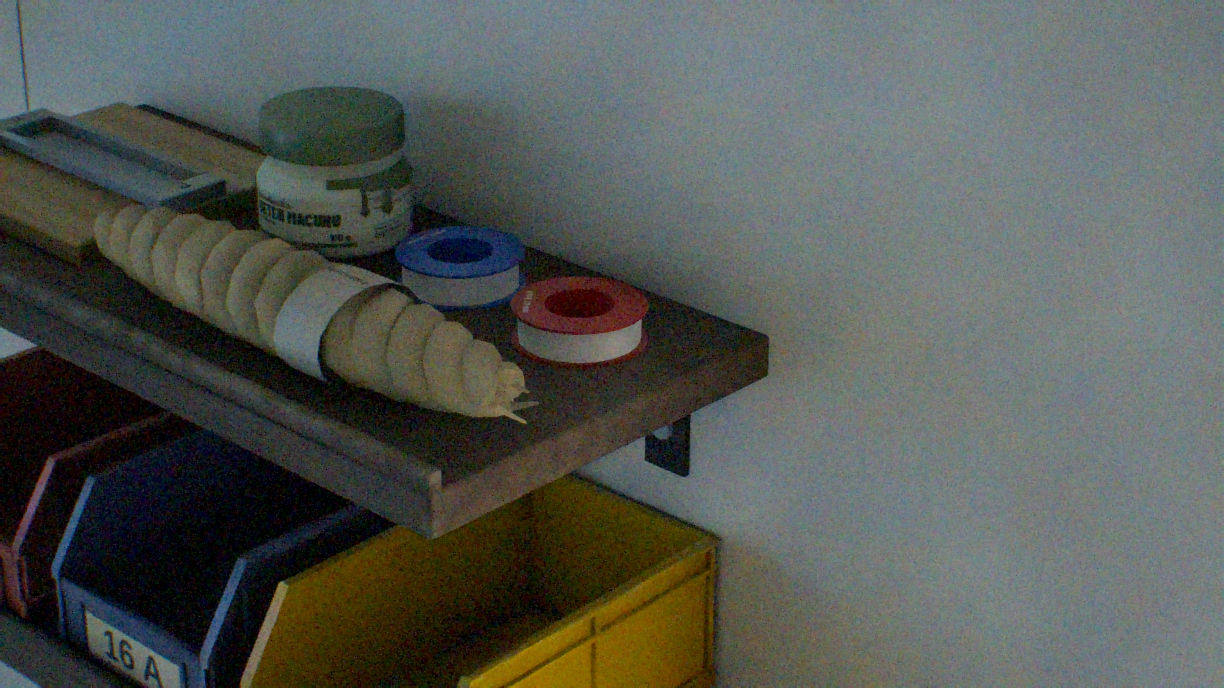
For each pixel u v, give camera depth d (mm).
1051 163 808
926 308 865
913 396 882
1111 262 804
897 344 880
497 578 1034
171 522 1053
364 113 981
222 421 875
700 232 931
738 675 994
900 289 870
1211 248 775
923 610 911
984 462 868
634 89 932
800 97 875
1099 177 796
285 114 980
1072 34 786
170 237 922
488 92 990
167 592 1060
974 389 861
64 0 1182
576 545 1026
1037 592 870
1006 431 857
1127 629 847
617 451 1003
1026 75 804
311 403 866
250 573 960
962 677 908
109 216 955
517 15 964
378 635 985
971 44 815
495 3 971
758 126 893
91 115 1115
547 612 1047
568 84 956
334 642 965
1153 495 821
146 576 1052
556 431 848
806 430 925
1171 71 765
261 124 976
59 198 1020
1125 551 837
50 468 1030
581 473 1023
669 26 909
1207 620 822
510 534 1032
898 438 893
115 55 1166
